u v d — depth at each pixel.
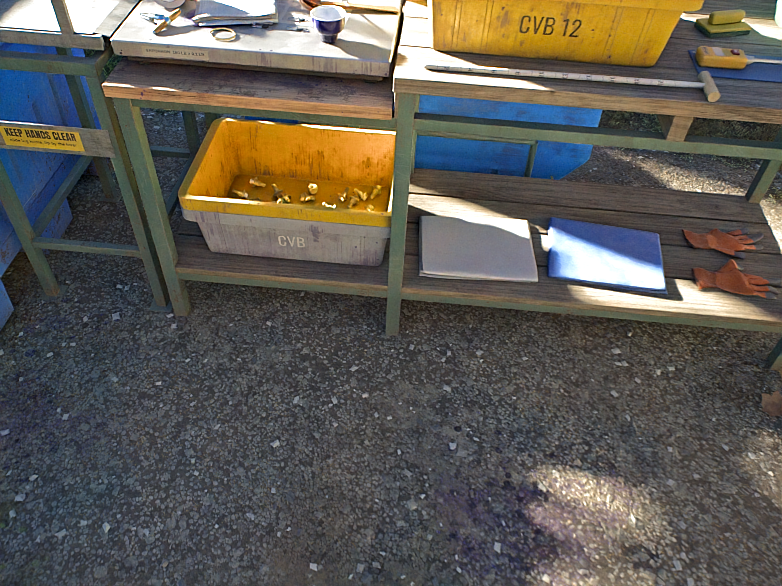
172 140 2.713
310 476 1.720
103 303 2.095
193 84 1.518
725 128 2.940
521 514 1.674
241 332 2.039
